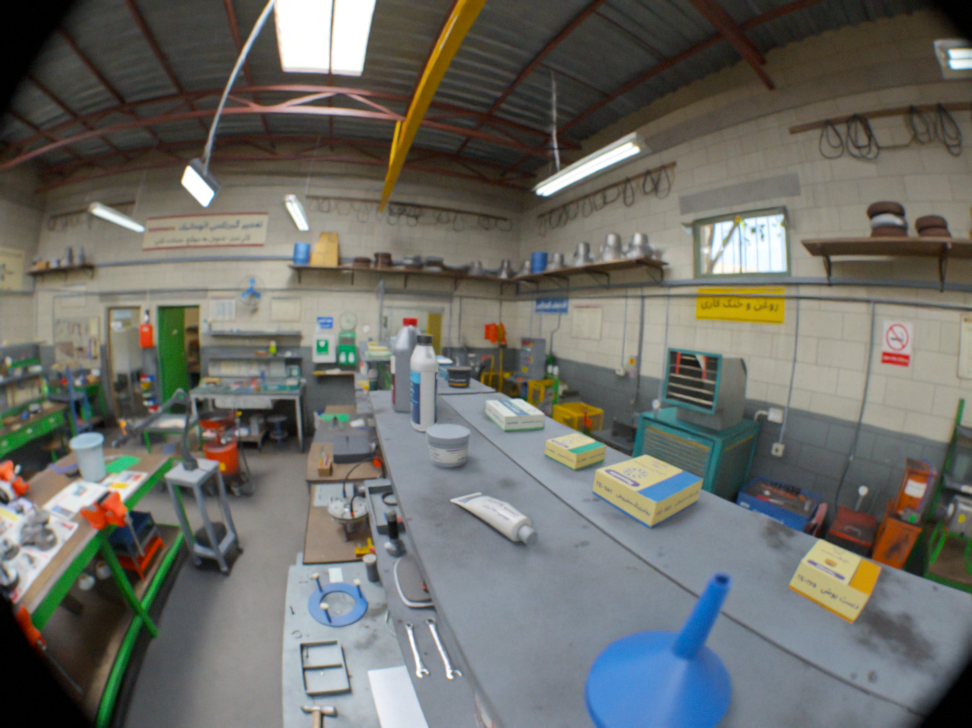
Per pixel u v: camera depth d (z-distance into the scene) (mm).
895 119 766
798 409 1844
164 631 764
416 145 4461
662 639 164
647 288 3310
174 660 629
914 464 749
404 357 904
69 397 1510
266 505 2565
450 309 5411
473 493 499
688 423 2123
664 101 2758
